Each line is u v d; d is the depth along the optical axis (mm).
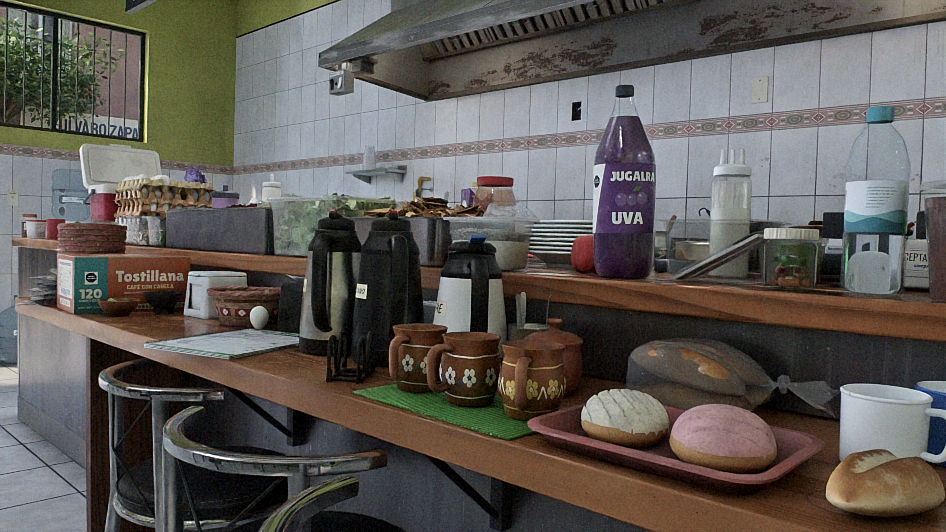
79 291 1757
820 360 898
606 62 3669
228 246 1952
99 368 1986
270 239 1831
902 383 833
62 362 3012
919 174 2699
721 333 990
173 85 5975
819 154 2955
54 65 5348
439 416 850
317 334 1263
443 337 914
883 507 522
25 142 5163
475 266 1055
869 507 522
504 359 853
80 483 2672
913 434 664
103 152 2945
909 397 719
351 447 1584
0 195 5057
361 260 1207
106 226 2136
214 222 2008
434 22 3322
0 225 5066
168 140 5968
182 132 6056
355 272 1288
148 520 1246
